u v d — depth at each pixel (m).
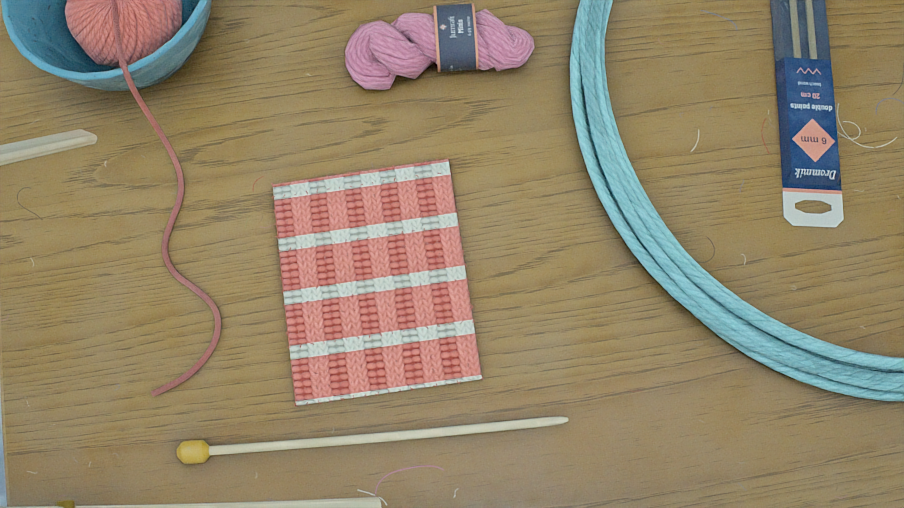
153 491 0.649
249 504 0.376
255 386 0.669
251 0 0.748
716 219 0.702
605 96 0.710
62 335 0.678
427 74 0.731
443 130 0.720
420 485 0.652
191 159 0.713
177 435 0.660
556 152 0.715
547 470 0.655
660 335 0.680
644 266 0.681
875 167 0.713
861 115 0.725
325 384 0.665
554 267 0.692
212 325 0.680
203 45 0.738
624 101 0.726
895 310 0.684
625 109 0.724
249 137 0.718
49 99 0.727
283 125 0.720
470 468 0.655
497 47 0.702
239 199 0.705
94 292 0.686
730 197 0.707
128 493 0.649
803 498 0.649
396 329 0.675
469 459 0.657
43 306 0.683
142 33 0.680
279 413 0.664
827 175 0.702
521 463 0.656
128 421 0.662
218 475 0.653
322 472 0.654
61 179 0.709
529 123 0.721
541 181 0.709
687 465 0.656
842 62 0.736
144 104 0.665
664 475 0.654
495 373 0.672
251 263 0.692
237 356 0.675
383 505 0.648
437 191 0.702
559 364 0.674
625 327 0.681
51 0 0.707
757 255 0.695
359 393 0.664
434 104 0.725
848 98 0.728
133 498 0.648
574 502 0.649
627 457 0.657
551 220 0.702
